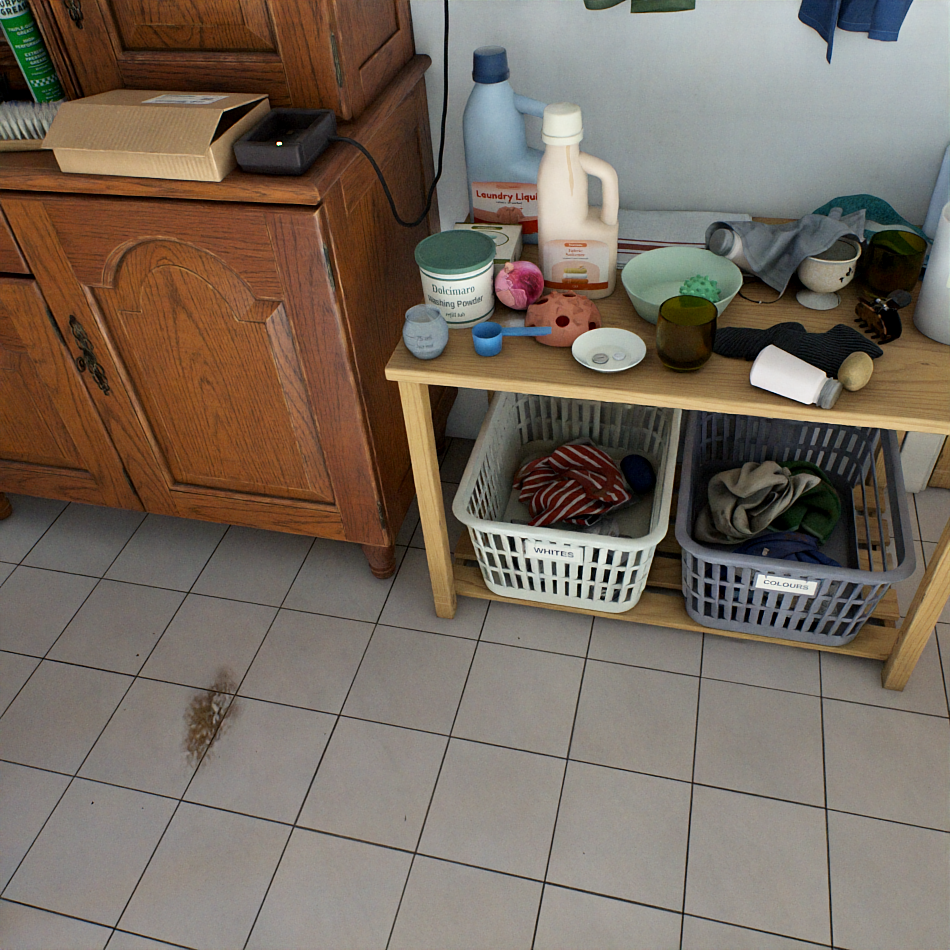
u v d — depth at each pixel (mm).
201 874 1323
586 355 1220
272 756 1462
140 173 1144
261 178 1119
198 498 1618
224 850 1348
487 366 1224
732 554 1362
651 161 1482
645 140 1460
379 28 1300
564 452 1648
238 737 1493
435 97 1497
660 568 1646
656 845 1309
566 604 1588
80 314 1364
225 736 1496
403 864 1314
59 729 1528
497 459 1709
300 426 1427
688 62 1361
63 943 1263
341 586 1727
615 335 1234
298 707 1529
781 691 1487
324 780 1423
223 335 1323
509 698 1513
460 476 1941
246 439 1474
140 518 1910
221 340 1331
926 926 1202
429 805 1380
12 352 1484
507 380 1198
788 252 1283
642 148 1471
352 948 1231
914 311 1252
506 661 1570
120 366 1430
